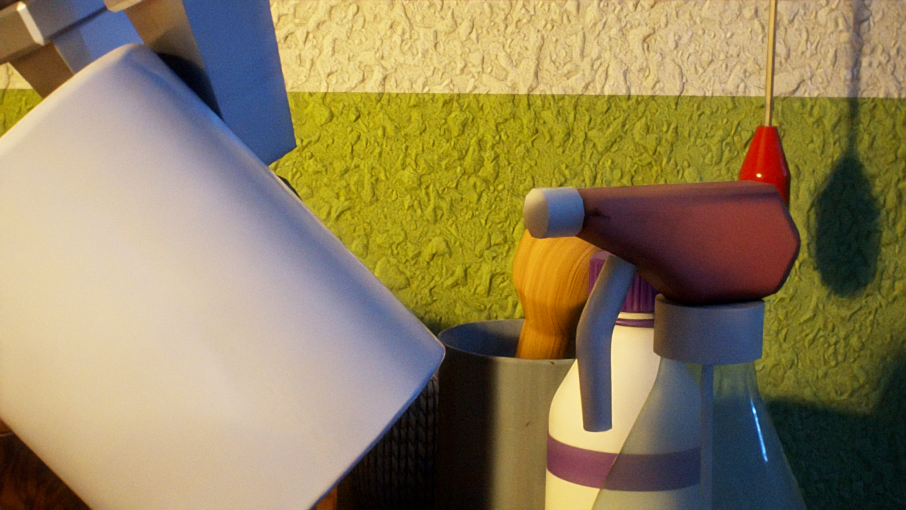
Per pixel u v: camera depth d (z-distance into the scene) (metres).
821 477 1.100
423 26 1.025
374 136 1.030
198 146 0.400
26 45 0.456
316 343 0.391
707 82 1.053
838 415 1.095
